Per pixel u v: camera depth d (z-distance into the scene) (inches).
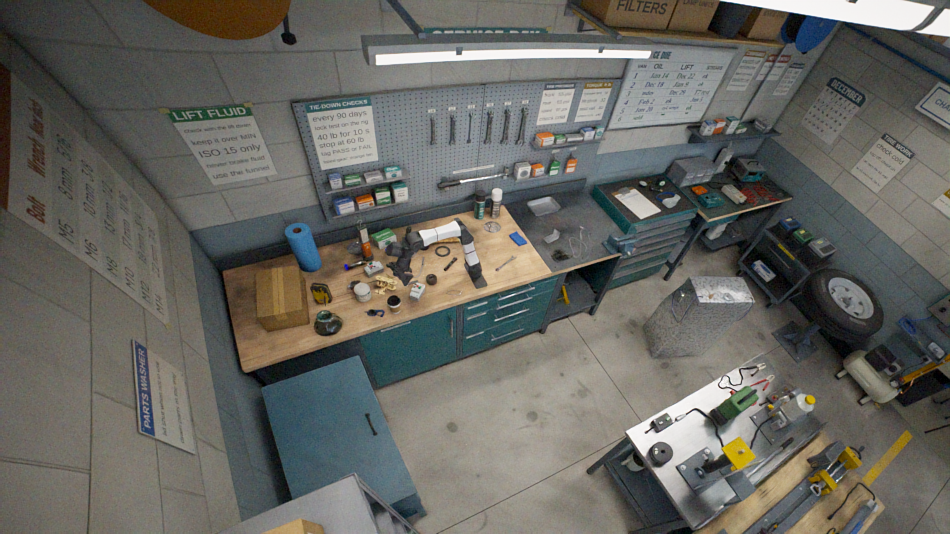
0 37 42.70
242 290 77.23
